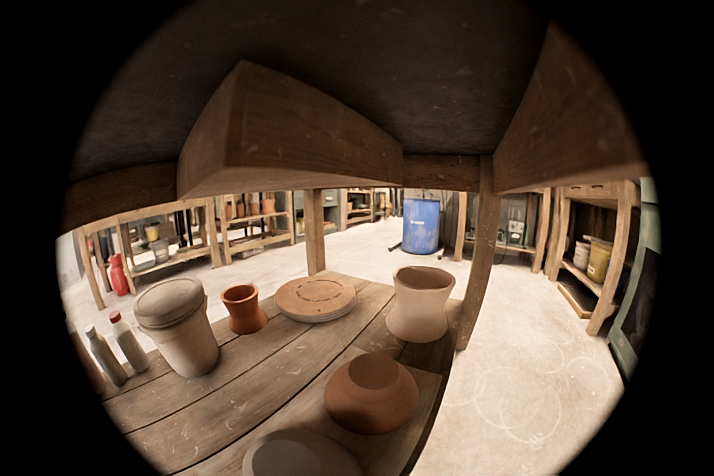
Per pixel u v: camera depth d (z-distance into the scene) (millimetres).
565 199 861
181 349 233
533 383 346
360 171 322
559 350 419
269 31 70
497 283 1166
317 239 908
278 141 172
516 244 1403
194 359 258
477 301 565
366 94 217
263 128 152
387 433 206
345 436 201
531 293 948
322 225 925
